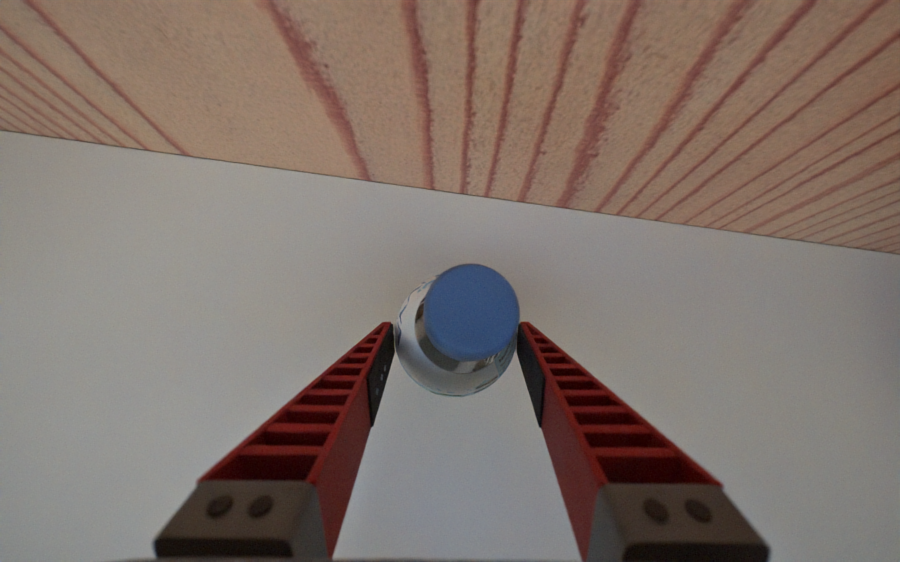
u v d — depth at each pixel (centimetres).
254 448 8.4
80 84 26.9
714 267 36.0
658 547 6.2
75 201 32.6
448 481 27.7
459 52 20.8
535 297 33.3
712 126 24.1
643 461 8.2
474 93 23.6
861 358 34.1
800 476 30.1
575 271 34.5
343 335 30.7
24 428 26.5
